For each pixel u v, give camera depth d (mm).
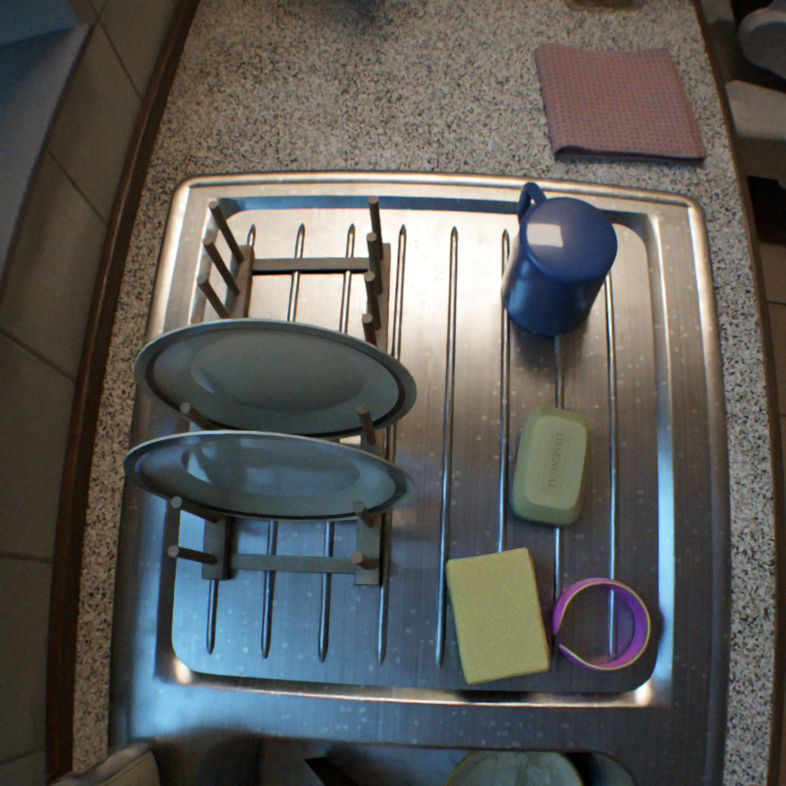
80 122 449
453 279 546
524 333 541
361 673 503
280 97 578
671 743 485
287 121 573
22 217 382
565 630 506
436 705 492
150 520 515
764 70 1271
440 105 574
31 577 455
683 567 505
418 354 539
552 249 449
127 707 493
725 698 488
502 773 640
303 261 547
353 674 502
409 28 591
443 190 556
